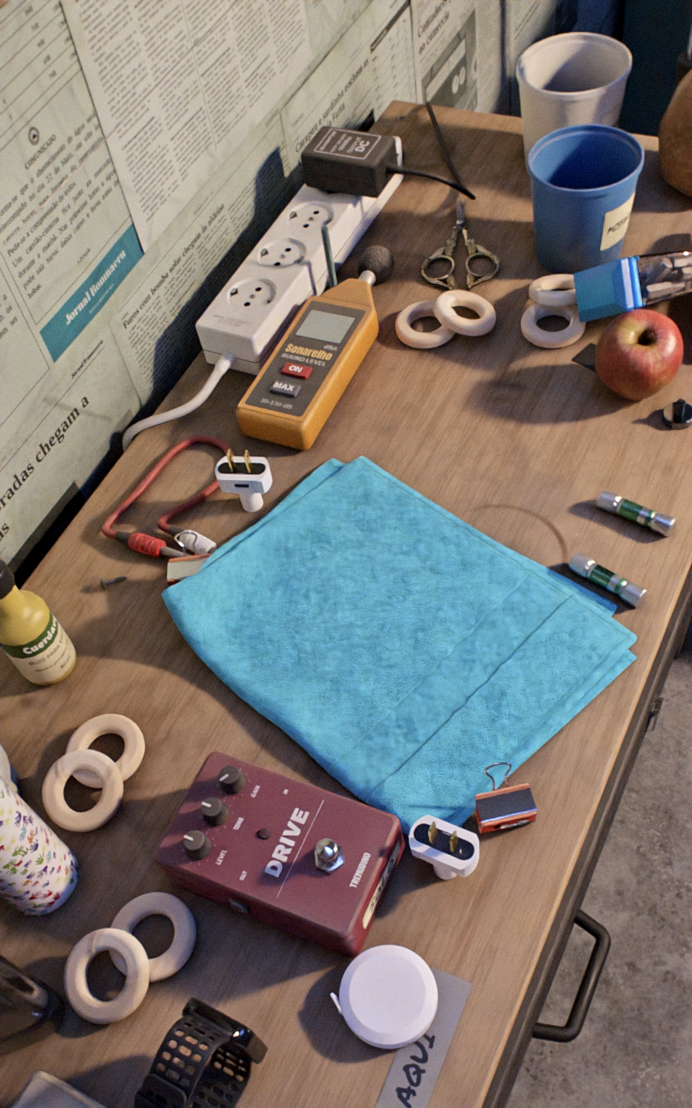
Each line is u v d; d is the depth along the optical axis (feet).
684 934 4.156
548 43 2.870
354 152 2.768
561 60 2.908
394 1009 1.742
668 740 4.624
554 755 2.005
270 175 2.964
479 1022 1.754
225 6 2.532
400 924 1.863
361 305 2.655
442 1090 1.703
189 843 1.816
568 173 2.741
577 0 4.904
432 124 3.227
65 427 2.493
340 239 2.840
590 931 3.538
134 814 2.051
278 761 2.075
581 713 2.047
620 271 2.379
